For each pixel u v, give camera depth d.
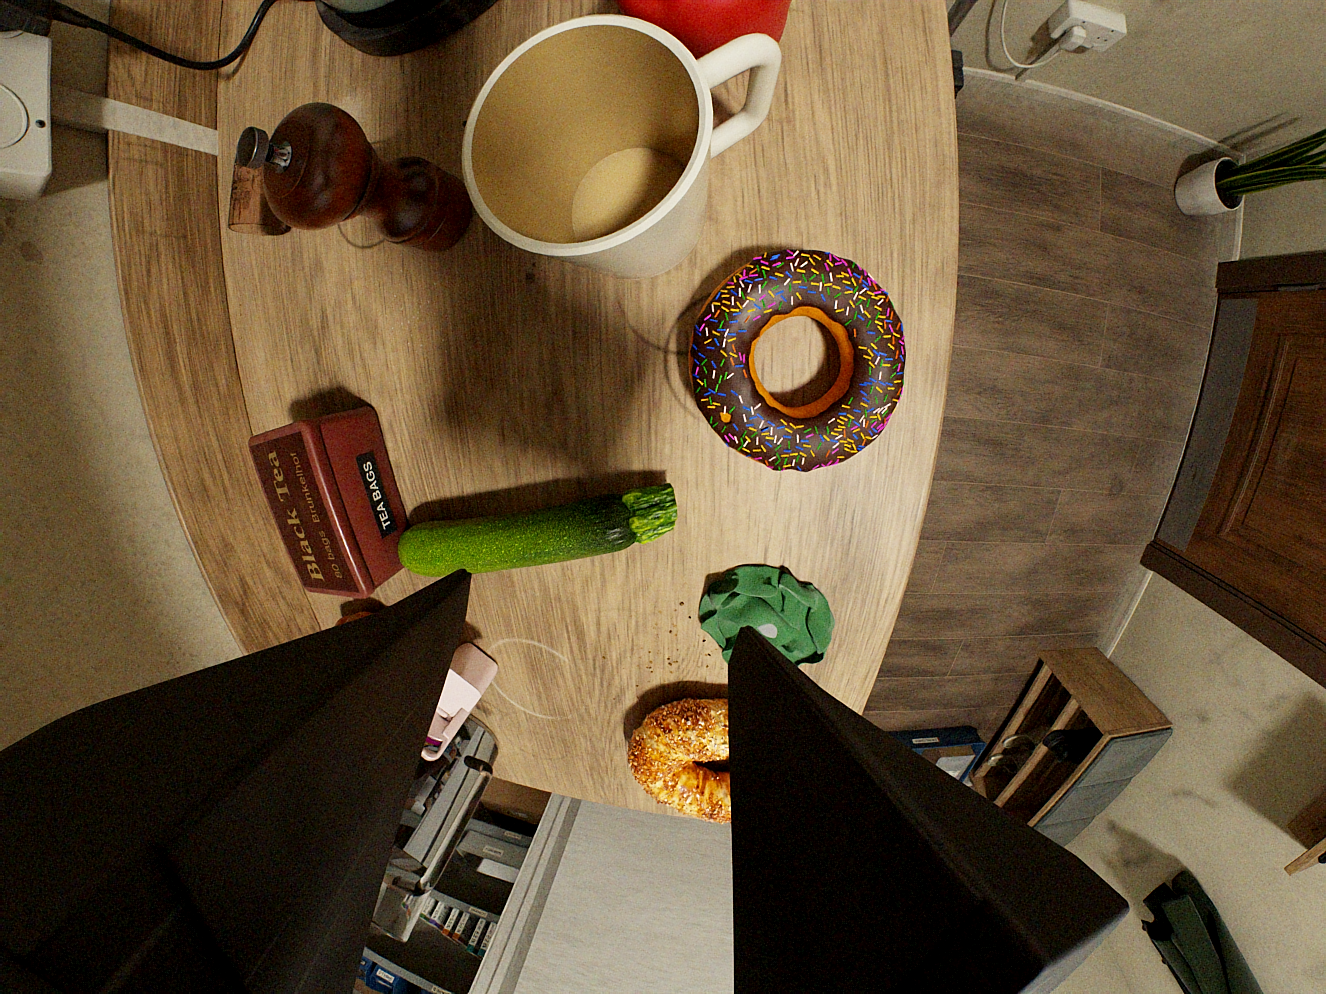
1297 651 0.365
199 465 0.237
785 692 0.066
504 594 0.283
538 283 0.199
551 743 0.345
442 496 0.262
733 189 0.165
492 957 0.765
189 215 0.187
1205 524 0.676
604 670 0.292
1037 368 0.827
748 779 0.068
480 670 0.295
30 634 0.112
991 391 0.883
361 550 0.230
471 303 0.210
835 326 0.162
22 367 0.106
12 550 0.106
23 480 0.113
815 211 0.162
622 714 0.308
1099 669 0.957
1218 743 0.518
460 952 1.076
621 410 0.217
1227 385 0.587
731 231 0.173
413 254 0.204
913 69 0.122
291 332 0.239
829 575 0.229
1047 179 0.640
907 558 0.216
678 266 0.184
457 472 0.252
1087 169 0.594
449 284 0.207
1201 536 0.688
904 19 0.111
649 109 0.125
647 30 0.081
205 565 0.243
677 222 0.119
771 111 0.146
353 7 0.116
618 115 0.133
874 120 0.137
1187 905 0.385
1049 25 0.349
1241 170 0.342
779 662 0.073
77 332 0.136
